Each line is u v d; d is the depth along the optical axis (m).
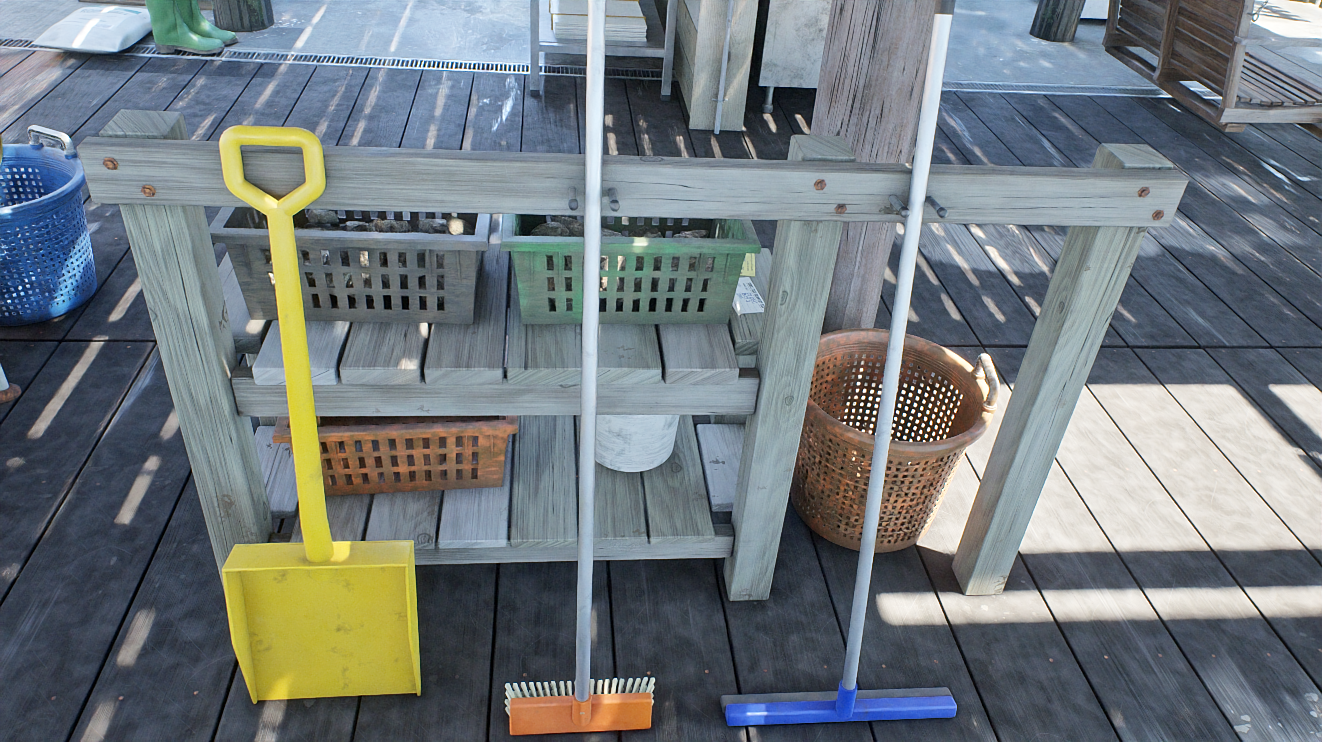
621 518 1.994
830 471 2.137
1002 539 2.064
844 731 1.855
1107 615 2.147
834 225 1.584
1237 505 2.485
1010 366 2.931
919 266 3.409
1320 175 4.379
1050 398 1.848
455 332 1.761
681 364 1.732
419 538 1.907
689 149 4.114
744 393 1.799
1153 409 2.803
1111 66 5.526
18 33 4.605
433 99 4.356
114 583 2.016
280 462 2.056
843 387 2.405
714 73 4.156
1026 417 1.881
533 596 2.065
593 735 1.807
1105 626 2.120
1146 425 2.737
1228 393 2.899
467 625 1.990
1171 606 2.184
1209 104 4.539
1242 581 2.266
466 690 1.865
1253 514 2.462
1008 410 1.953
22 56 4.372
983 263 3.463
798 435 1.838
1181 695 1.988
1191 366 3.006
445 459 2.107
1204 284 3.461
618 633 2.002
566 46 4.380
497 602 2.048
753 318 1.877
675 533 1.970
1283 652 2.102
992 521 2.029
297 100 4.235
